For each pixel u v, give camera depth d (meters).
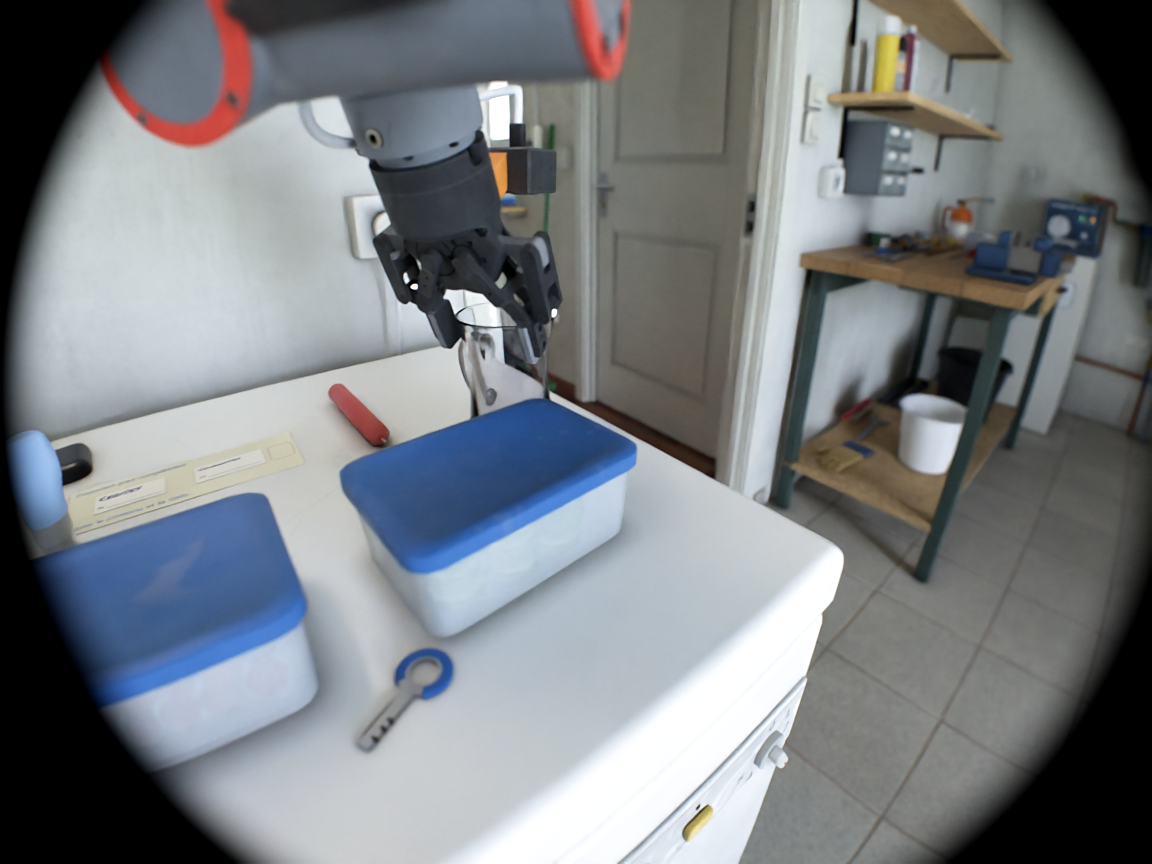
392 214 0.312
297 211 0.647
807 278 1.567
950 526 1.692
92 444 0.464
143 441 0.475
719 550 0.350
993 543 1.597
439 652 0.268
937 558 1.548
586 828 0.219
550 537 0.345
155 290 0.565
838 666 1.206
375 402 0.568
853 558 1.566
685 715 0.250
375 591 0.311
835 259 1.419
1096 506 1.741
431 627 0.287
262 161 0.601
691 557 0.343
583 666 0.266
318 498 0.400
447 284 0.375
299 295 0.680
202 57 0.145
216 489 0.404
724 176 1.752
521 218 2.666
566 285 2.505
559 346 2.681
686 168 1.866
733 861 0.510
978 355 2.071
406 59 0.149
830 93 1.366
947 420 1.718
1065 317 2.109
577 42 0.137
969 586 1.426
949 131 1.823
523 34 0.136
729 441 1.659
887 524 1.717
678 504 0.398
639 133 1.999
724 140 1.724
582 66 0.148
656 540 0.359
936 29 1.557
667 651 0.274
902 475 1.654
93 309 0.524
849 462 1.707
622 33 0.173
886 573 1.499
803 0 1.160
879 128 1.400
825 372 1.858
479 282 0.352
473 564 0.290
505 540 0.309
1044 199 2.404
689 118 1.803
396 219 0.313
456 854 0.180
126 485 0.401
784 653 0.347
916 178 1.938
